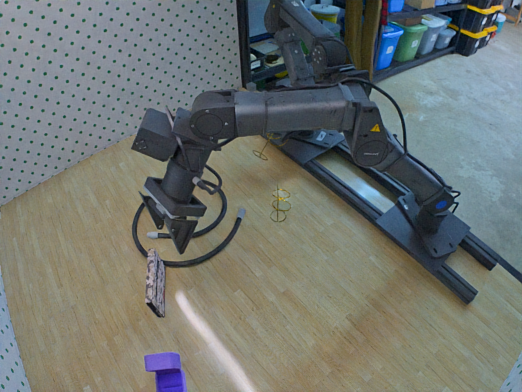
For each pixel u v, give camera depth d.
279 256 0.726
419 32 2.865
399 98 2.844
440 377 0.521
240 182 0.883
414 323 0.602
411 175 0.551
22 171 0.843
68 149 0.915
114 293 0.665
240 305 0.649
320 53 0.648
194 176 0.511
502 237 1.770
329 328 0.609
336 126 0.461
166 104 1.062
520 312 0.587
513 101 2.925
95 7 0.710
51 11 0.640
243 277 0.693
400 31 2.707
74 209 0.832
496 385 0.490
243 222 0.792
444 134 2.477
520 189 2.043
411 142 2.401
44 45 0.682
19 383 0.479
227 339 0.600
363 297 0.650
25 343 0.571
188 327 0.617
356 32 2.147
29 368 0.534
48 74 0.737
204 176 0.902
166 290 0.673
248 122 0.447
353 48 2.233
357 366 0.554
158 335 0.604
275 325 0.618
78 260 0.721
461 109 2.751
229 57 1.103
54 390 0.510
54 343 0.578
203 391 0.531
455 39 3.556
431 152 2.321
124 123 1.000
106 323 0.617
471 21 3.308
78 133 0.908
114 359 0.566
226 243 0.741
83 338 0.591
